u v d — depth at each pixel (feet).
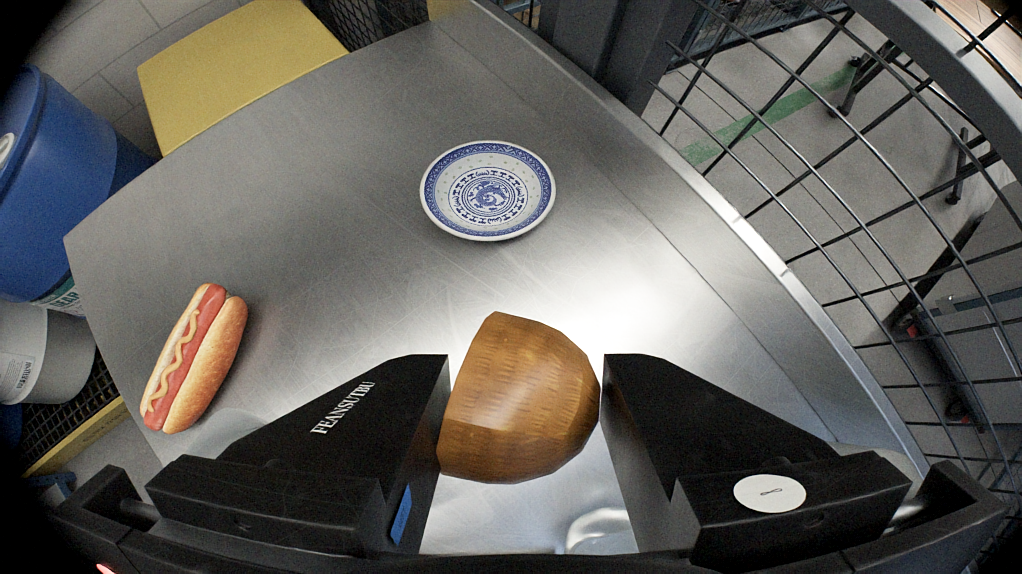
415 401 0.333
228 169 1.292
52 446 2.963
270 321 1.180
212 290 1.036
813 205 4.714
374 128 1.354
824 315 0.973
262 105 1.361
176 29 2.718
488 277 1.252
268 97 1.371
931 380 4.257
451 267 1.253
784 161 4.839
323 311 1.199
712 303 1.271
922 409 4.157
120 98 2.911
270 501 0.172
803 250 4.555
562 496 1.108
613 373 0.389
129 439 3.542
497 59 1.331
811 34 5.578
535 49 1.124
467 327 1.213
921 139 5.208
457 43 1.465
